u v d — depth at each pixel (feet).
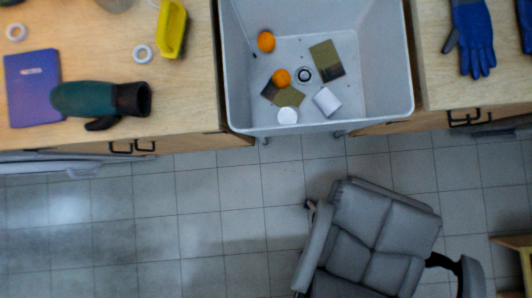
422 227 3.063
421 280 4.739
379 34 2.570
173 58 1.909
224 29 2.215
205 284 4.799
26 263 4.875
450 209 4.804
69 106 1.825
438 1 2.007
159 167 4.938
